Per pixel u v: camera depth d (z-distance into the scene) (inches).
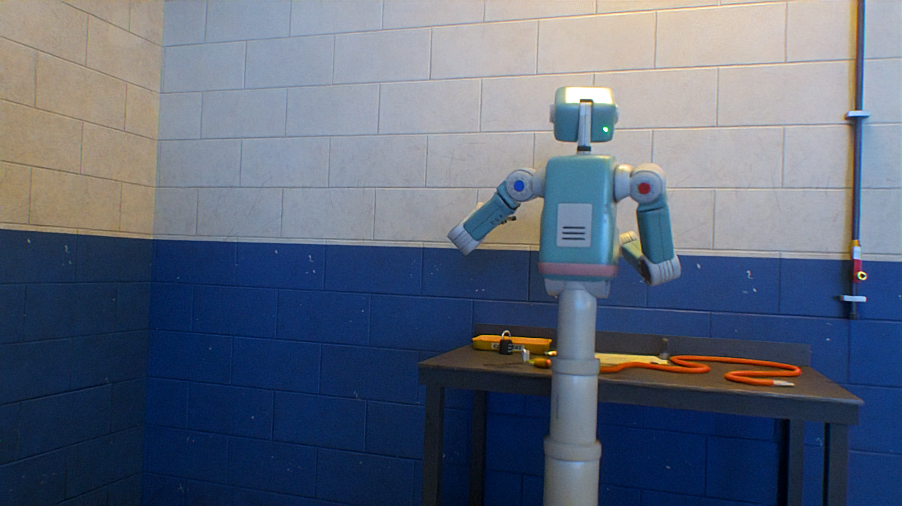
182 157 112.12
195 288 110.58
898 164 81.03
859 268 79.66
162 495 111.34
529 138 94.66
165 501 111.12
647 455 88.68
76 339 99.13
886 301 80.98
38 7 91.39
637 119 90.34
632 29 90.88
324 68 104.66
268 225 106.81
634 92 90.56
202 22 111.73
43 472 94.40
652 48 90.02
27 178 90.67
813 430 82.92
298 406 104.27
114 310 105.89
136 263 110.03
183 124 112.26
